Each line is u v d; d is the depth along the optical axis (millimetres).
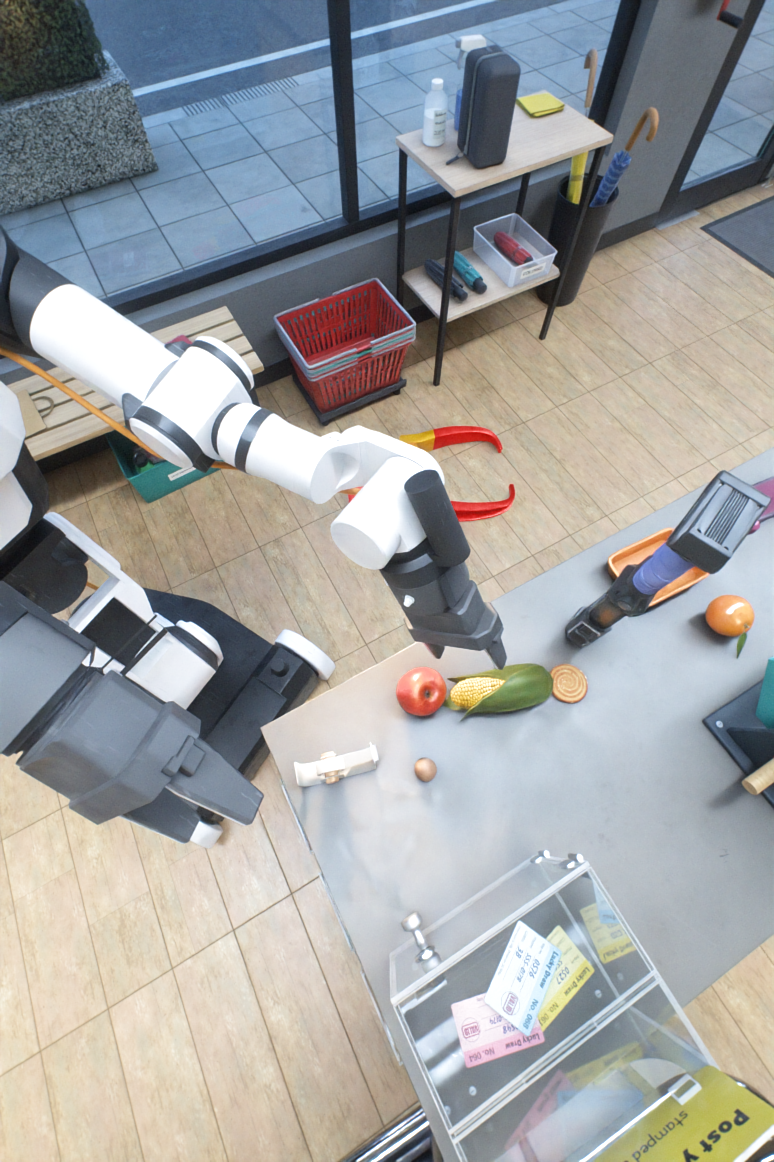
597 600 719
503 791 697
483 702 701
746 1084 827
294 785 706
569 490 1993
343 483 582
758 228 2702
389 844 672
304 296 2036
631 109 2101
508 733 731
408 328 1912
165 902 1412
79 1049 1277
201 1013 1303
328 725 741
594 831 673
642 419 2145
